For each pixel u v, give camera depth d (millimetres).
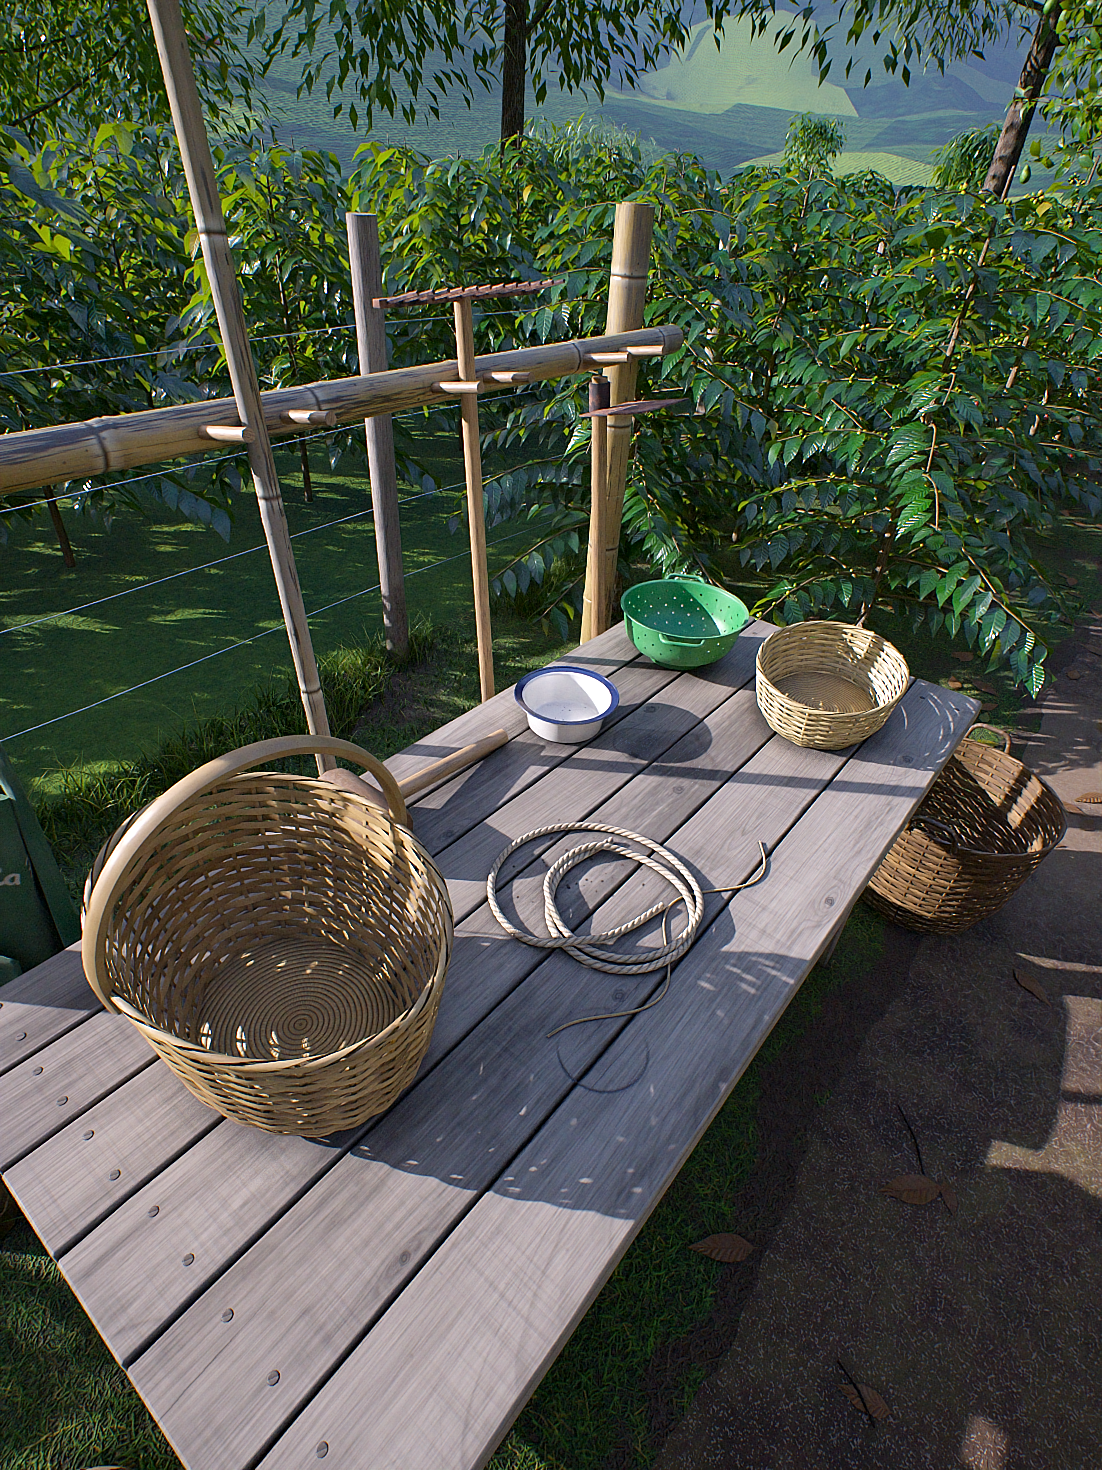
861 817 1199
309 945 942
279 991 888
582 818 1166
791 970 958
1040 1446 1190
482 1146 766
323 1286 664
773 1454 1165
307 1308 651
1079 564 4117
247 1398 602
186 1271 667
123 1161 736
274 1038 841
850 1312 1318
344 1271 674
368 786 1080
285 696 2712
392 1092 710
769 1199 1458
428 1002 647
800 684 1498
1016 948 1979
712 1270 1358
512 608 3277
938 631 3394
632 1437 1173
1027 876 1836
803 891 1066
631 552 3015
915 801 1239
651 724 1371
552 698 1404
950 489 2050
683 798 1212
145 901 818
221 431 941
